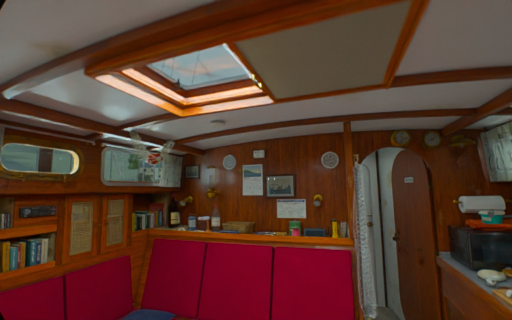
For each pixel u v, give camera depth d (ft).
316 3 1.816
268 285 5.572
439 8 2.021
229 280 5.870
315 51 2.395
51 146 4.653
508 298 3.301
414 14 1.874
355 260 5.328
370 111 4.869
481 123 5.246
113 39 2.338
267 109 4.733
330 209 6.678
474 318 4.162
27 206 4.574
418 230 6.558
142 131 5.569
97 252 5.848
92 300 5.358
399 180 7.645
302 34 2.122
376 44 2.291
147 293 6.517
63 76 3.015
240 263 5.943
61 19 2.084
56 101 3.663
